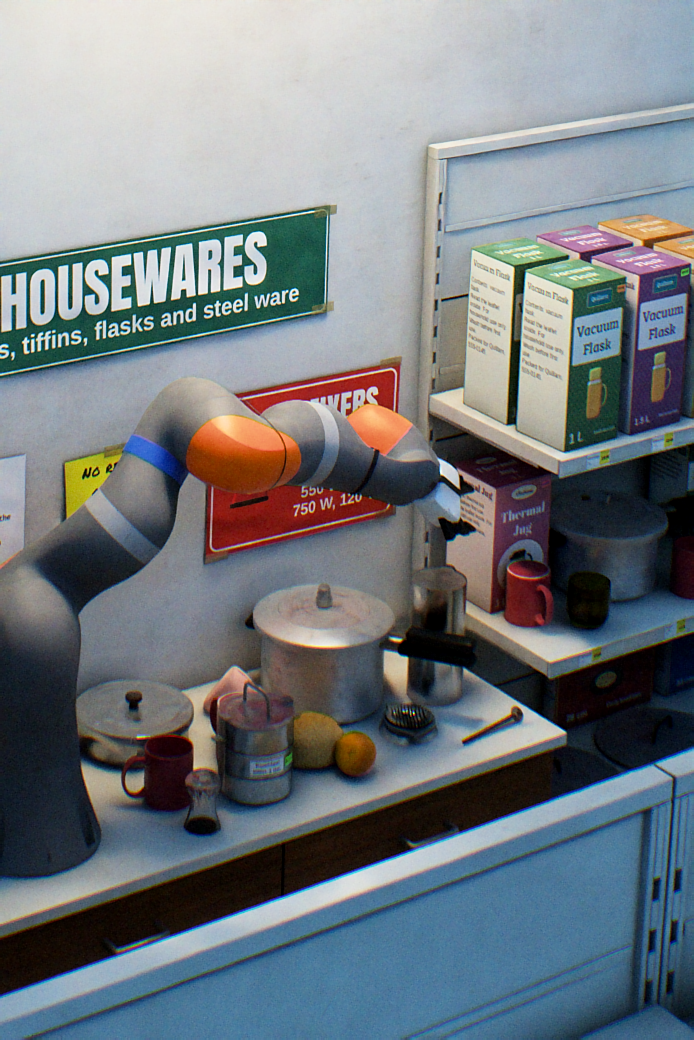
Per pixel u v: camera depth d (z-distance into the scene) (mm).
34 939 3594
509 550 4385
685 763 2055
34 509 4022
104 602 4141
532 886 1969
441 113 4358
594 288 4126
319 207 4235
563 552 4473
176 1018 1778
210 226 4110
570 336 4114
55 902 3595
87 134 3941
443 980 1931
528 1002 1995
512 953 1971
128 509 3656
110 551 3648
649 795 2017
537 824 1954
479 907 1938
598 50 4547
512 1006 1981
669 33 4645
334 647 4097
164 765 3842
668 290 4230
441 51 4331
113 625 4161
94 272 3994
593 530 4422
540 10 4446
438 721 4174
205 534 4237
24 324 3936
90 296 3999
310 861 3882
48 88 3883
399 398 4432
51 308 3960
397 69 4282
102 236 3995
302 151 4197
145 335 4077
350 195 4276
